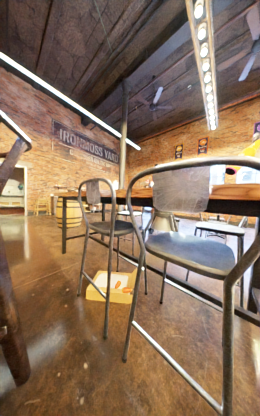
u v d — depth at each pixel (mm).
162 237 639
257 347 628
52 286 994
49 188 5249
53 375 491
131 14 2592
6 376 478
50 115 5053
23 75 4103
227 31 2796
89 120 5818
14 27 2896
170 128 6063
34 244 1842
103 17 2687
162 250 457
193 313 815
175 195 369
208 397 330
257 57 3255
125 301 868
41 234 2350
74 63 3674
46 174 5118
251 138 4635
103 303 858
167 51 2975
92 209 7011
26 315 736
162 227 2193
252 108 4597
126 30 2887
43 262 1350
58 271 1202
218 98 4634
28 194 4691
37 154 4815
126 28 2852
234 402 443
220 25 2707
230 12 2503
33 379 475
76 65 3729
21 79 4250
